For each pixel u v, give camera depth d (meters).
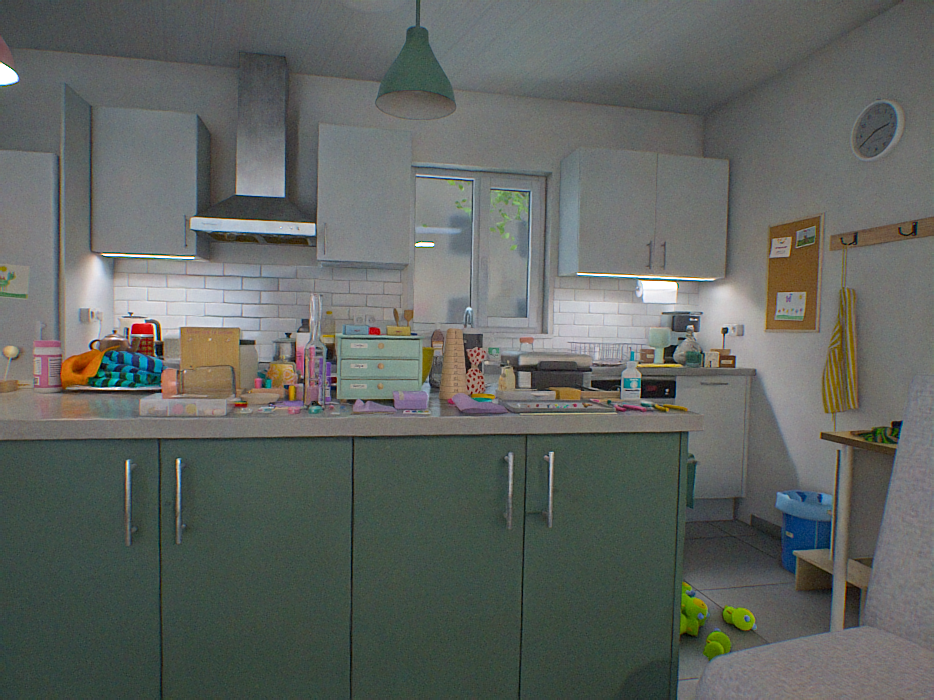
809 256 3.073
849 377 2.726
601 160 3.516
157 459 1.220
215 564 1.252
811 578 2.613
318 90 3.509
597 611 1.430
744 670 1.157
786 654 1.212
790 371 3.208
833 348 2.765
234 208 3.094
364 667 1.325
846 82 2.859
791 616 2.362
